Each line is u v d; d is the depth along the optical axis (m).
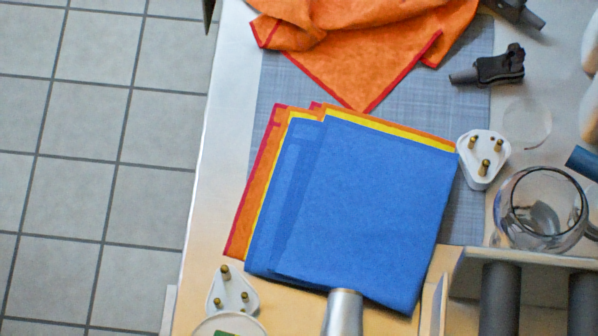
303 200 0.998
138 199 1.977
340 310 0.929
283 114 1.047
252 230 0.999
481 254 0.834
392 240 0.983
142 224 1.961
